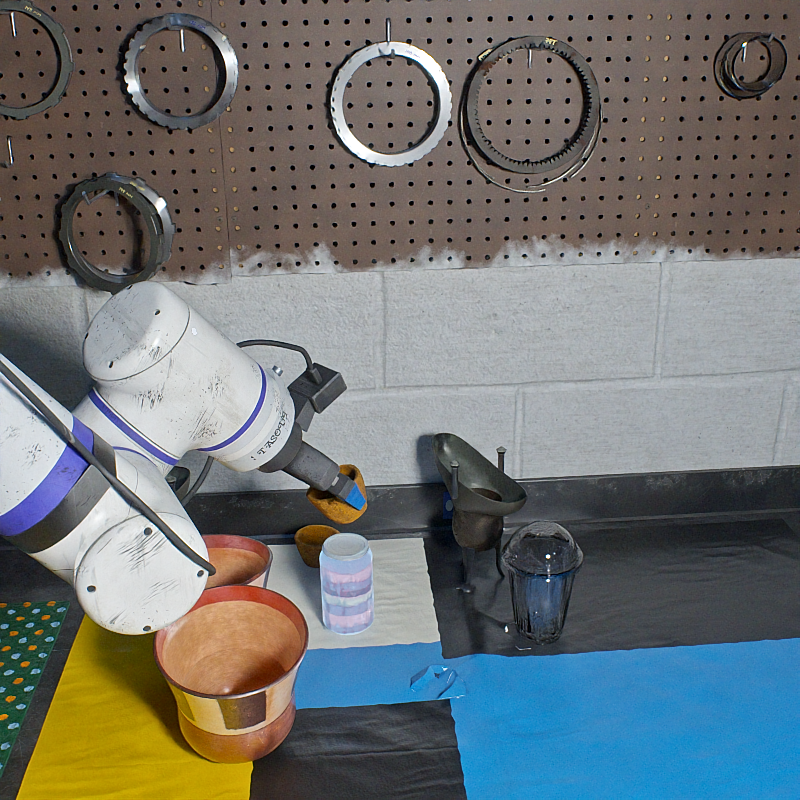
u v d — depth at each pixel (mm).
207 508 1492
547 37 1230
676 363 1470
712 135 1319
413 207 1328
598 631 1278
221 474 1486
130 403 852
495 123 1295
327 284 1391
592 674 1198
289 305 1398
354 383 1449
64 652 1255
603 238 1361
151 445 862
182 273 1340
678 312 1441
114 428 852
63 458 692
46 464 682
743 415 1509
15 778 1050
